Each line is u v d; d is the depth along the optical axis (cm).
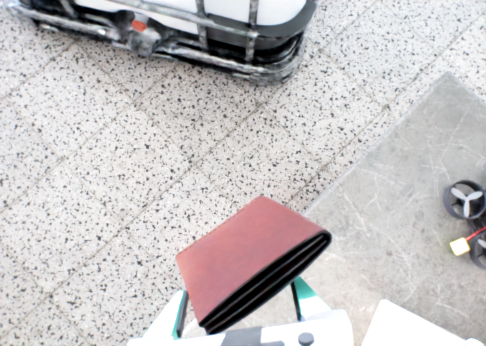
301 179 151.1
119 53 157.9
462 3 168.8
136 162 149.7
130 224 145.2
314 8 127.9
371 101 158.4
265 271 21.2
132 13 150.9
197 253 27.4
